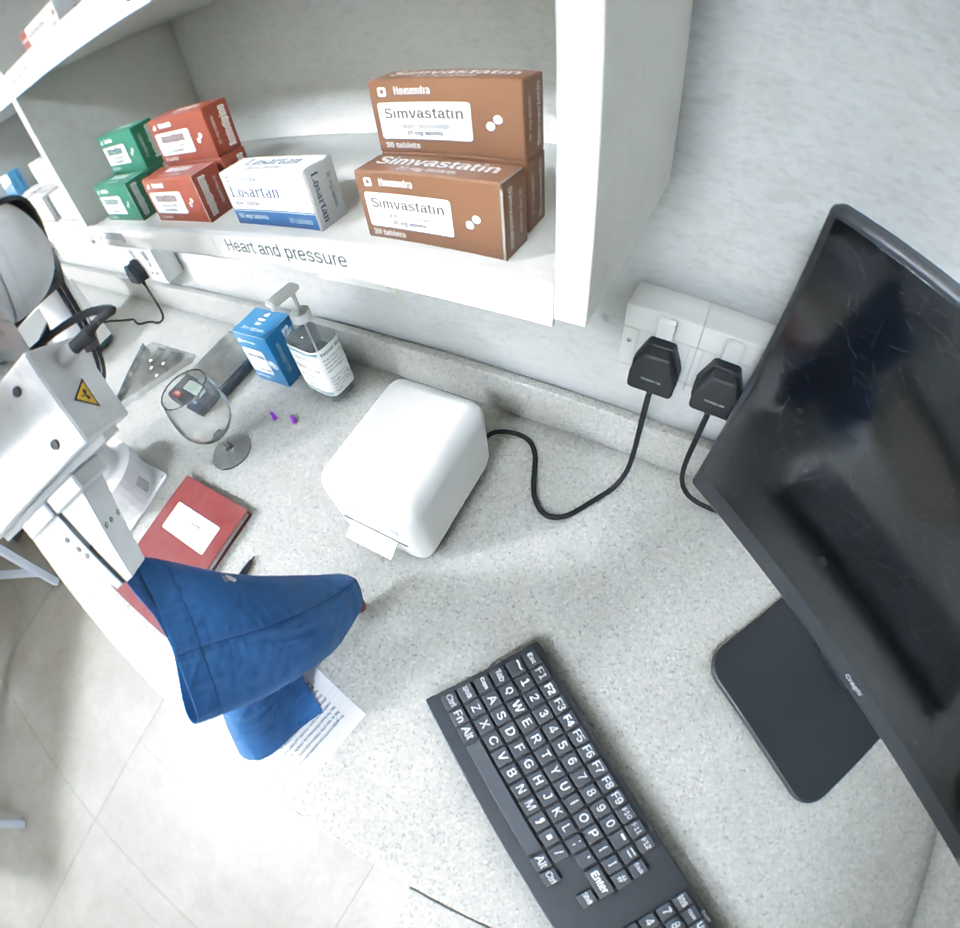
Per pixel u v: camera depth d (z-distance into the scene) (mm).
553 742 424
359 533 537
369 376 746
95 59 291
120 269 962
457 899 358
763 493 386
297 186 255
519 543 573
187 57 377
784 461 351
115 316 977
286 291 561
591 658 491
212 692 288
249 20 321
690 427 555
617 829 372
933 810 256
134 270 778
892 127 204
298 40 332
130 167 346
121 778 1128
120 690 1302
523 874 355
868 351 245
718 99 259
